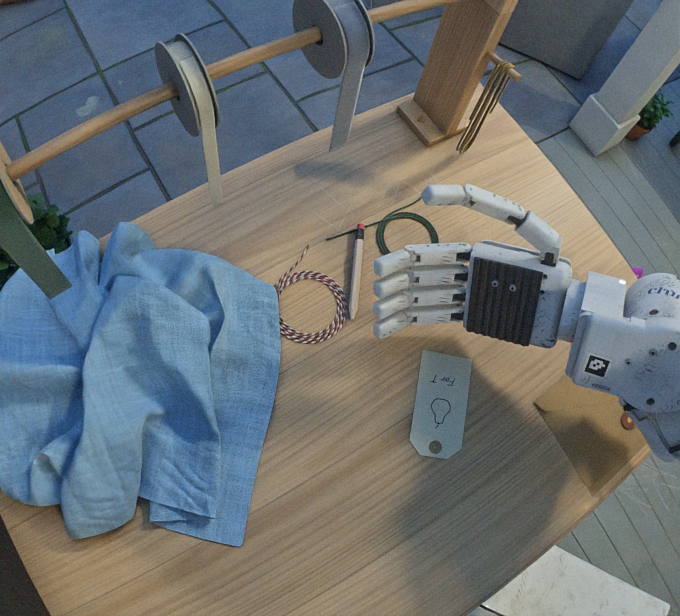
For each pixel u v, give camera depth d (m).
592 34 1.540
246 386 0.469
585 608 0.824
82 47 1.559
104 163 1.419
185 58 0.303
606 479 0.479
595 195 1.587
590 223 0.574
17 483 0.404
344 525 0.442
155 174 1.429
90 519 0.391
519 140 0.599
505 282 0.432
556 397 0.498
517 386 0.500
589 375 0.390
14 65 1.512
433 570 0.436
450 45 0.477
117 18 1.617
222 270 0.483
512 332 0.453
